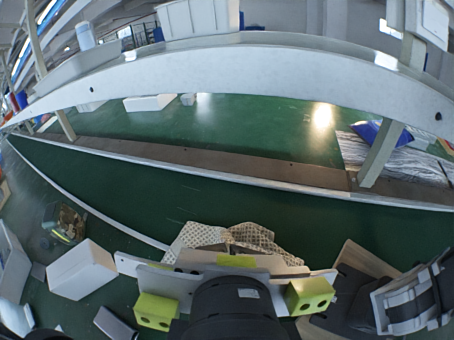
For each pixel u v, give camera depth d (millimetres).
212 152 543
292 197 413
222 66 110
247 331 55
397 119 87
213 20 297
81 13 3549
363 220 335
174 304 98
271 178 448
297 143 562
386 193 361
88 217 405
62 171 577
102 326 186
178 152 559
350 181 407
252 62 103
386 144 287
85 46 441
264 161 496
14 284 153
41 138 927
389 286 122
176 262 117
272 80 107
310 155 515
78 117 1059
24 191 502
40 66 420
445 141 496
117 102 1092
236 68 109
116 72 134
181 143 614
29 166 667
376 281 170
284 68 99
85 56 220
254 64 103
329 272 127
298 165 473
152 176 507
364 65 77
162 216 404
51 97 193
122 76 136
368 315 132
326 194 397
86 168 571
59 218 279
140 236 359
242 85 117
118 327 193
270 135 604
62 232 280
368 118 670
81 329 177
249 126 656
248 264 112
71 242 319
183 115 773
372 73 77
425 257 206
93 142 688
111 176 523
